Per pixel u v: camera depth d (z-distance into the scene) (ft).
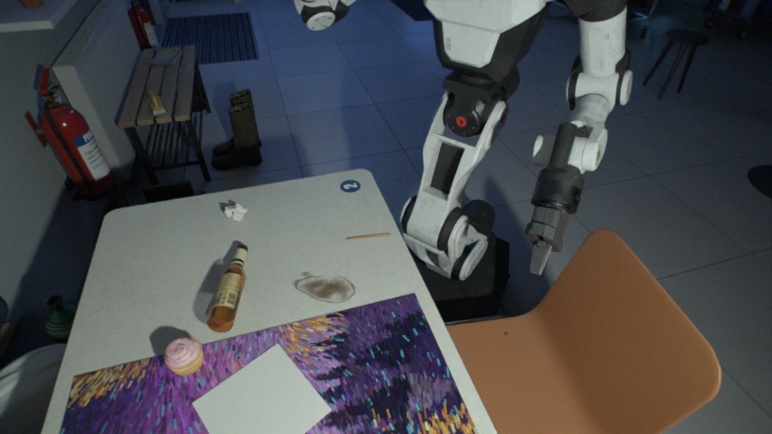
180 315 2.701
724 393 4.841
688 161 8.493
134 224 3.340
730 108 10.306
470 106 3.542
